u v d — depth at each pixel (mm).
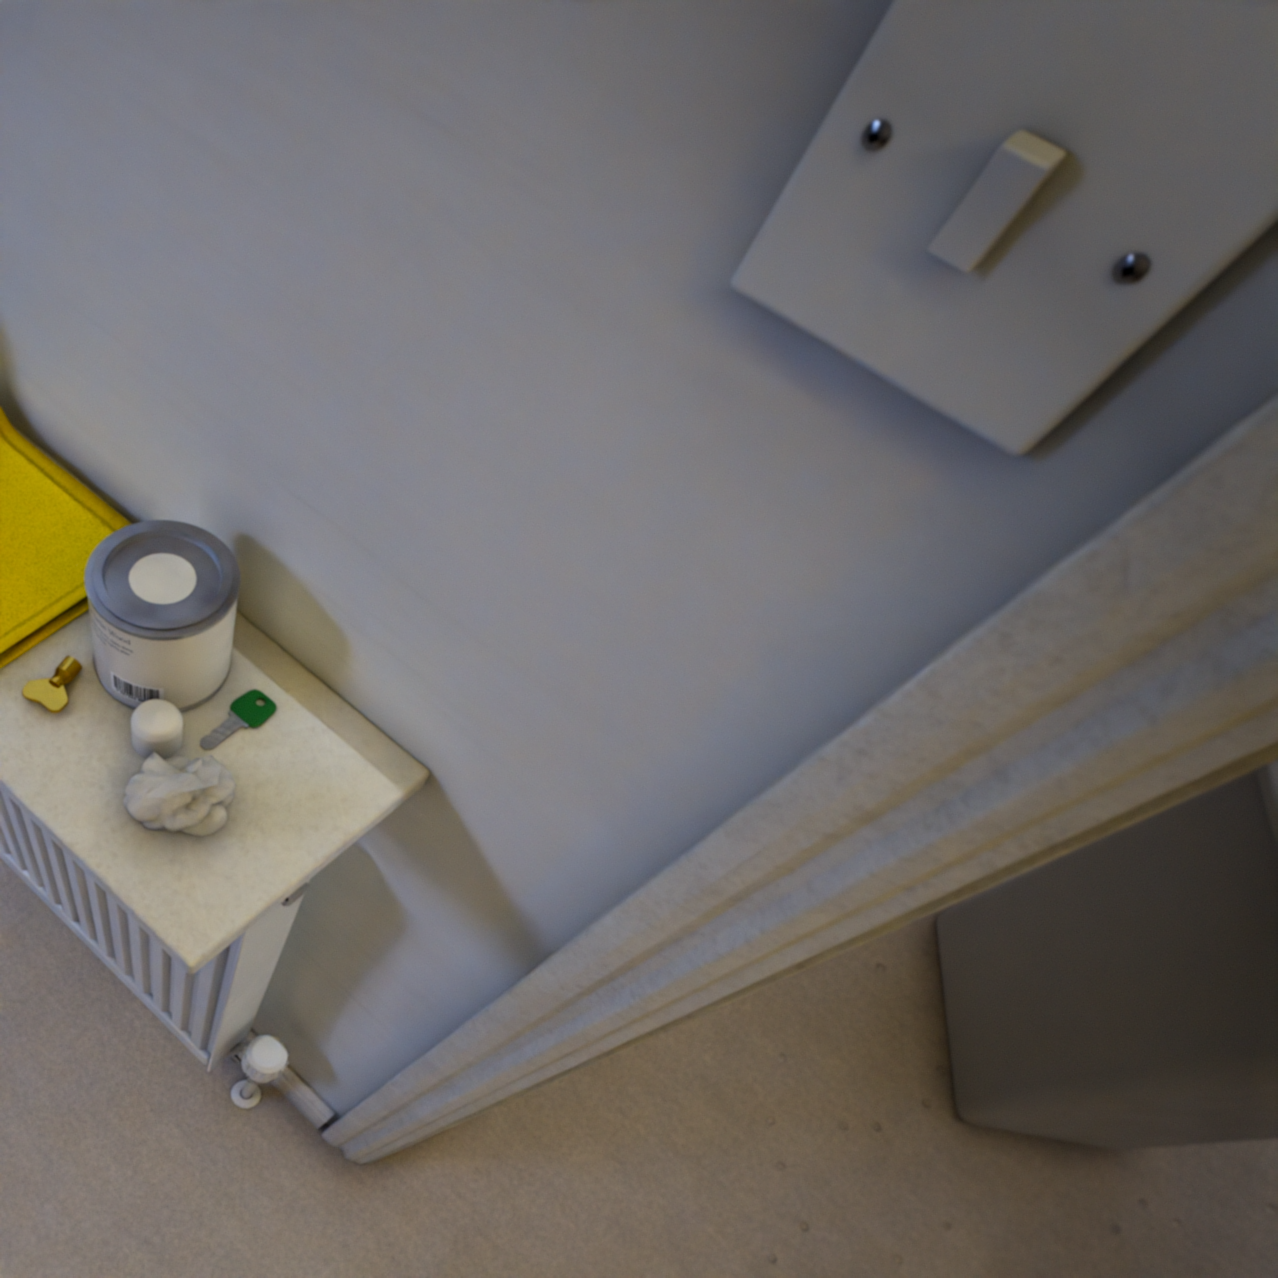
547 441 334
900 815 315
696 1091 1333
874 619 291
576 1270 1242
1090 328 207
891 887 335
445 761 513
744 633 327
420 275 328
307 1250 1245
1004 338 219
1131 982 1092
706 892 401
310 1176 1281
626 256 274
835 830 333
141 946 992
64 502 583
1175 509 207
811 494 280
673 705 371
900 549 272
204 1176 1279
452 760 507
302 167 334
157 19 338
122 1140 1295
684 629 344
